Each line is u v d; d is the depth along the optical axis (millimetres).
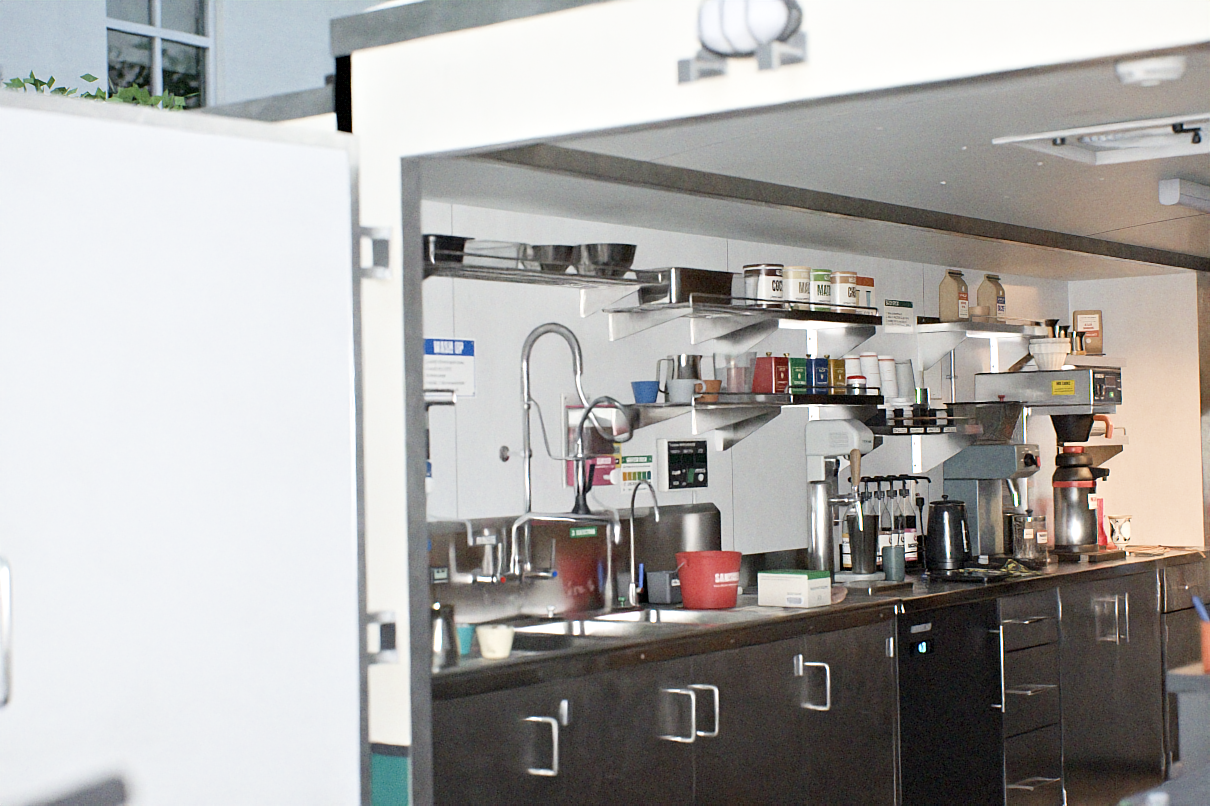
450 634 3935
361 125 3672
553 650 4477
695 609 5049
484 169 4162
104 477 3074
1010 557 6472
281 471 3335
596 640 4402
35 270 2994
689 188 4569
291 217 3367
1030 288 7373
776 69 3009
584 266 4807
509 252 4923
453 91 3529
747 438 5778
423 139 3574
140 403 3128
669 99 3233
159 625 3142
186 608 3182
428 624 3630
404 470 3600
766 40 3074
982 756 5642
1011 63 2855
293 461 3354
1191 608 6952
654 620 5097
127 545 3102
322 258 3416
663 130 4138
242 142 3294
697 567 5086
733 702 4593
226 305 3259
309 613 3371
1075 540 6664
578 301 5144
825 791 4914
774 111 4039
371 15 3650
